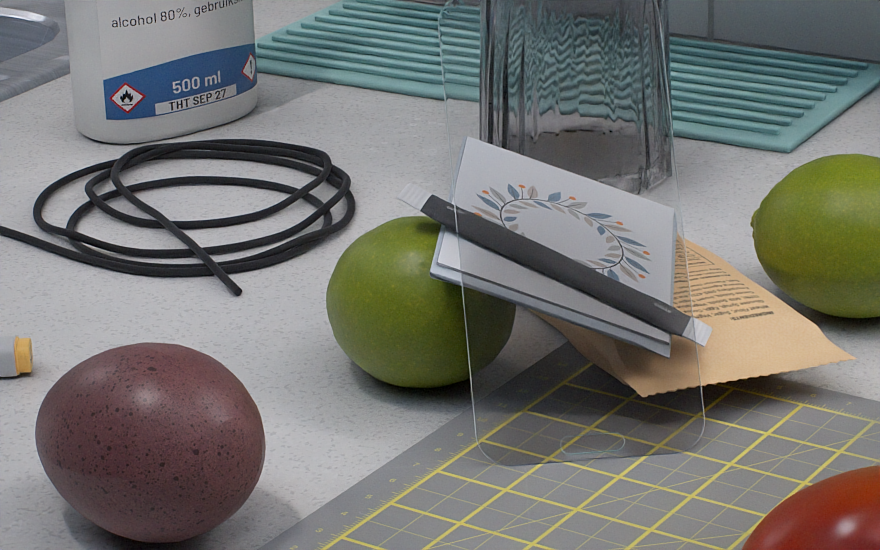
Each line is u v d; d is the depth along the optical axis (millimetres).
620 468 762
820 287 851
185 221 976
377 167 1040
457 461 769
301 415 812
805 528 598
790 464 761
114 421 699
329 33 1206
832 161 861
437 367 805
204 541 732
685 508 736
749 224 966
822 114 1079
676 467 761
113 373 709
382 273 798
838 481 608
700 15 1195
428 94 1126
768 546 603
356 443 791
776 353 803
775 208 860
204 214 992
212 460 699
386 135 1079
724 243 948
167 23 1062
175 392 701
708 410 799
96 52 1060
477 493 748
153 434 696
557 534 722
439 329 794
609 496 744
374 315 799
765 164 1031
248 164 1048
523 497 745
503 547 716
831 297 854
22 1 1292
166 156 1054
